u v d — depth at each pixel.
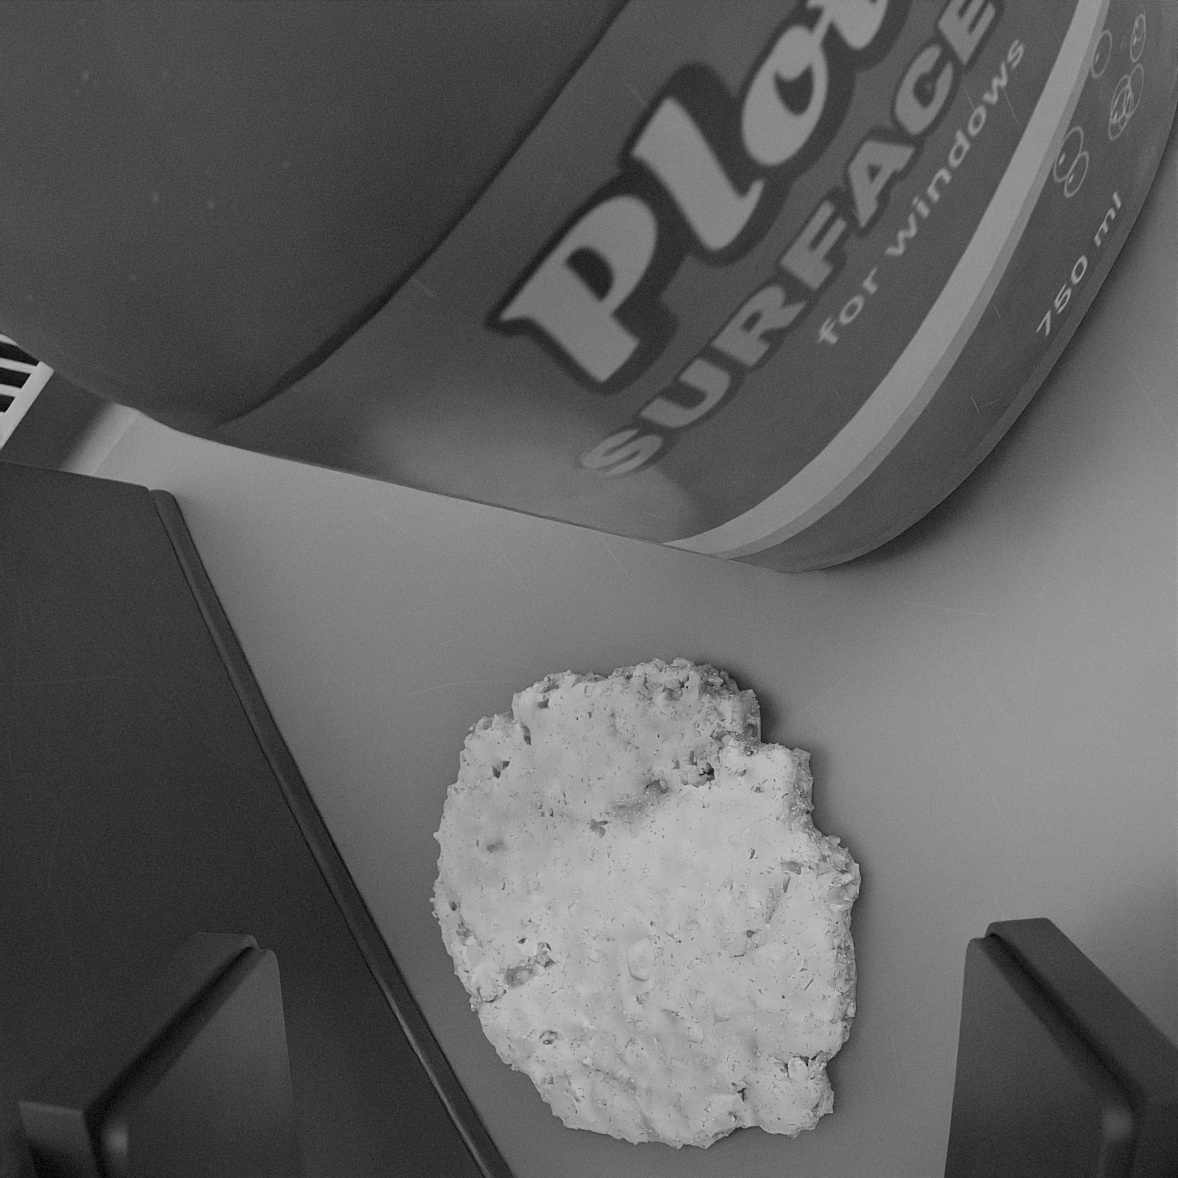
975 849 0.142
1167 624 0.131
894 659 0.150
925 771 0.146
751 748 0.152
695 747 0.152
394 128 0.057
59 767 0.165
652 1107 0.151
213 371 0.067
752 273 0.082
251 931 0.172
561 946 0.162
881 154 0.082
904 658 0.149
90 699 0.179
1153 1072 0.067
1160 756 0.130
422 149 0.059
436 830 0.188
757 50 0.066
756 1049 0.145
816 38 0.069
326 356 0.068
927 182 0.089
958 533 0.146
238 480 0.221
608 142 0.064
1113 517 0.135
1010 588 0.142
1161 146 0.125
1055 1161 0.074
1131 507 0.134
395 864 0.192
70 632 0.185
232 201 0.057
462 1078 0.181
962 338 0.111
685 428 0.094
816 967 0.141
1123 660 0.133
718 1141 0.156
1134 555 0.134
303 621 0.208
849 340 0.097
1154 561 0.132
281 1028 0.105
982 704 0.143
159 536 0.218
